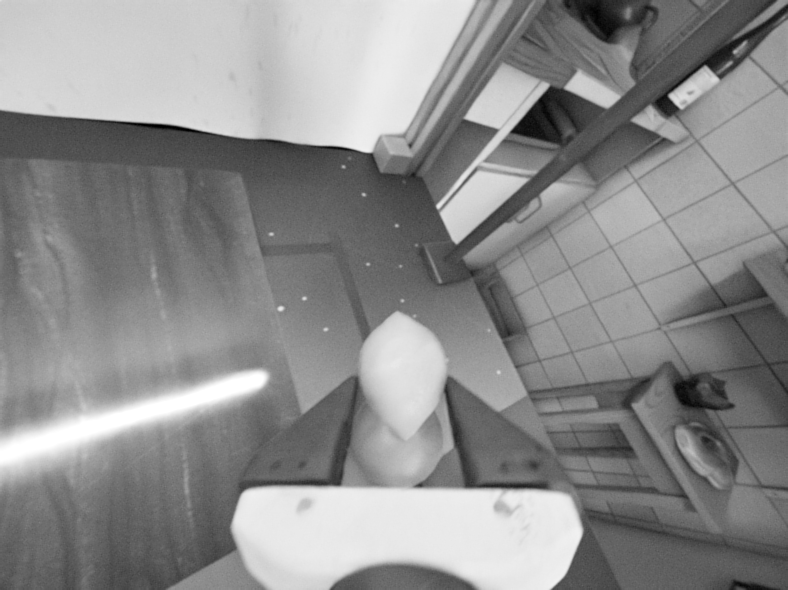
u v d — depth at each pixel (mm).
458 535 93
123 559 168
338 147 558
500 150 753
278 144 357
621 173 937
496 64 320
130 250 235
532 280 1242
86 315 206
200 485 195
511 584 87
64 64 230
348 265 326
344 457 147
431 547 90
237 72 275
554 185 860
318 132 369
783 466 725
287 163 350
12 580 149
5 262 199
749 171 718
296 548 91
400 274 355
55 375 187
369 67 321
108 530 170
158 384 208
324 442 134
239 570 188
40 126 247
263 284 272
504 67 456
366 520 98
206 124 312
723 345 789
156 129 293
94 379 194
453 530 94
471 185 725
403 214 404
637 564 861
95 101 259
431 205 440
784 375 708
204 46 251
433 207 440
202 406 214
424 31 302
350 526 96
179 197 272
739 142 726
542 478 116
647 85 193
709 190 778
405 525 96
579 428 1145
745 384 763
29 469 166
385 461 195
